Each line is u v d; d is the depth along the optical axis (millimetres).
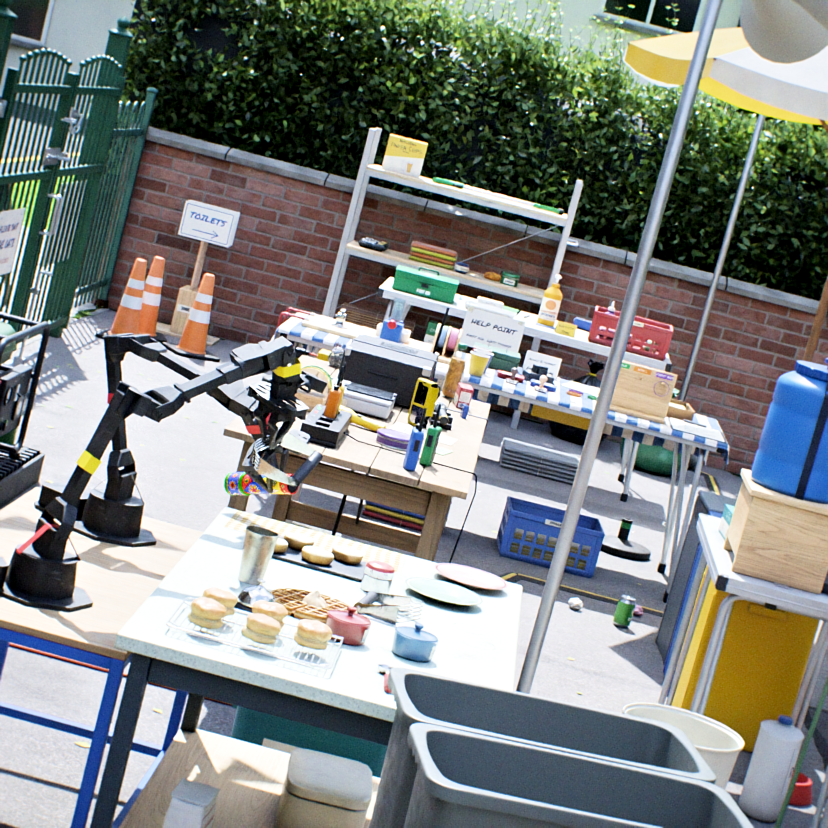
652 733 3595
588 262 12622
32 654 5982
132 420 9655
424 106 12812
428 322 12741
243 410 4675
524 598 8176
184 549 4824
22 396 7665
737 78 7952
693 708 5927
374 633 4157
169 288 12825
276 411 4325
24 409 7751
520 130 12810
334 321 9094
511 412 12786
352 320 12287
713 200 13127
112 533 4747
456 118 13002
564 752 3316
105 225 12326
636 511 10648
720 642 5954
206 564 4351
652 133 13213
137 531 4791
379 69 12964
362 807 4436
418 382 6820
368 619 4067
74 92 10006
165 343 11955
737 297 12588
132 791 5145
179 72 13068
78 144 10473
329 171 13095
